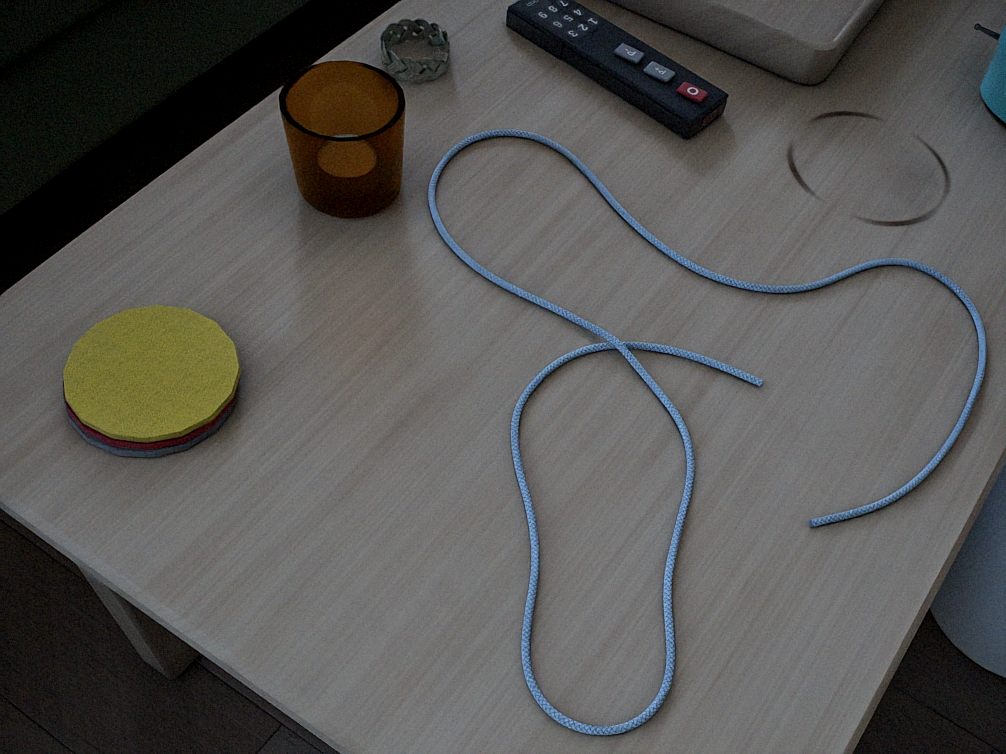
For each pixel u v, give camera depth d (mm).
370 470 539
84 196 1232
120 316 558
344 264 611
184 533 511
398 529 522
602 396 577
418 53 716
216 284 595
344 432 550
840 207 672
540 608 506
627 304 614
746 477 557
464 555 518
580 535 530
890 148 707
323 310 592
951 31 790
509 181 659
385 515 526
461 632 496
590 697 484
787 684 496
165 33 1067
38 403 543
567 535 529
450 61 715
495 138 678
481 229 635
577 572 518
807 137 705
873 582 530
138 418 526
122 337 551
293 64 1386
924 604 527
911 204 679
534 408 569
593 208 653
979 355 613
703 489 551
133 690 928
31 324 569
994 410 595
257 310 588
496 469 546
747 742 480
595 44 711
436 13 741
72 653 941
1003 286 648
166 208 622
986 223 677
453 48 722
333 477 535
